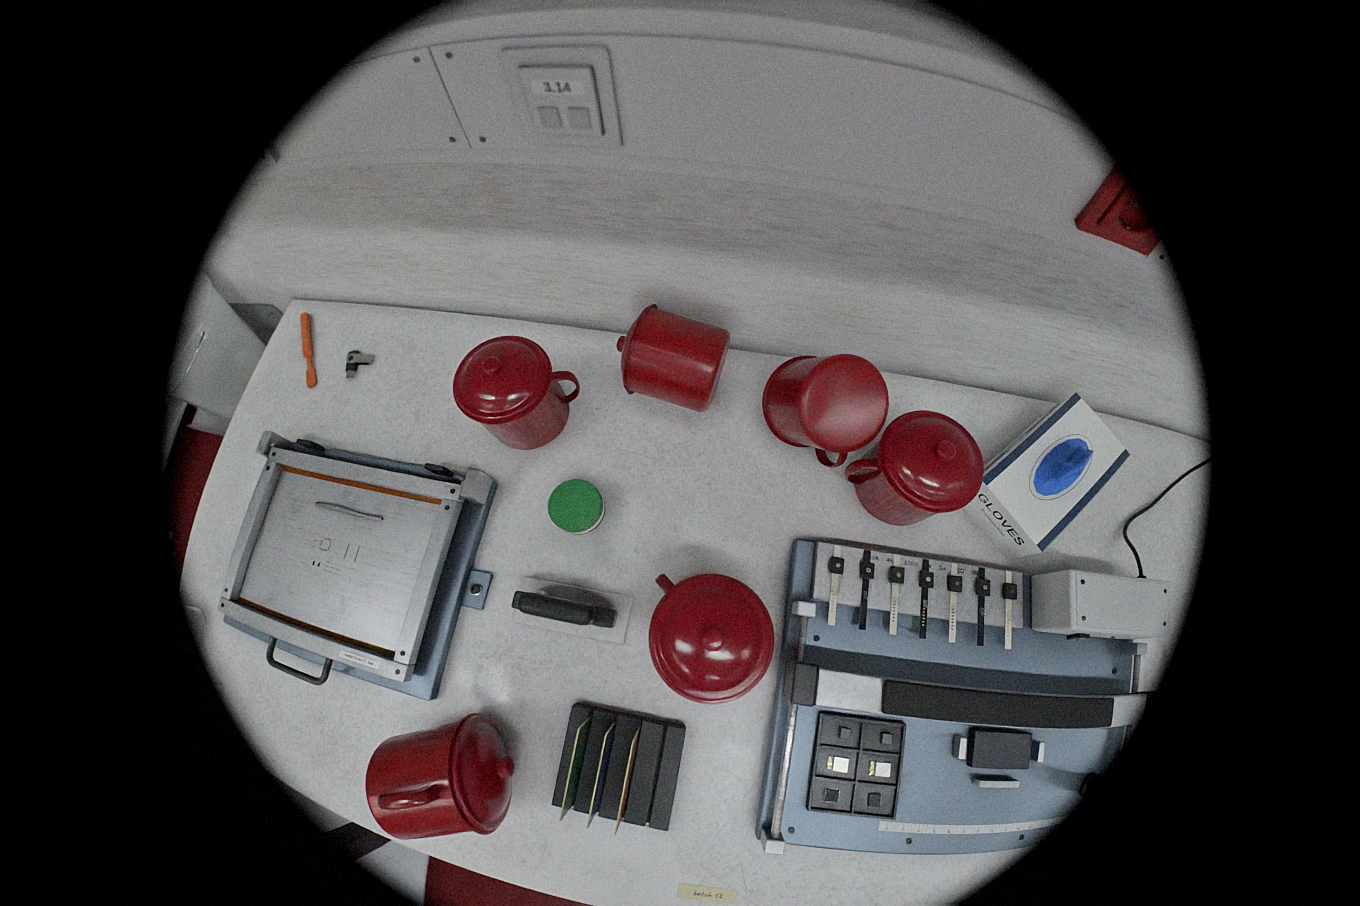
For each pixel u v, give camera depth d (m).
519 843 0.489
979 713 0.446
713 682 0.436
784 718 0.512
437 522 0.571
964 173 0.308
